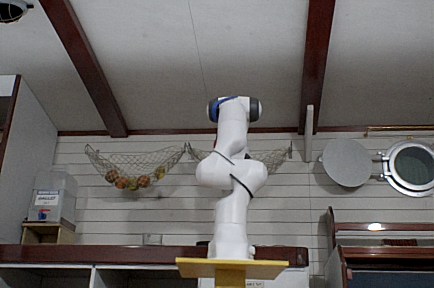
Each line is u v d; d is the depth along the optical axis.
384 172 2.779
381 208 2.739
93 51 2.481
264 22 2.261
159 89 2.738
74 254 2.223
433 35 2.288
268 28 2.294
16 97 2.630
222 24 2.283
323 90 2.680
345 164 2.746
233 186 1.690
